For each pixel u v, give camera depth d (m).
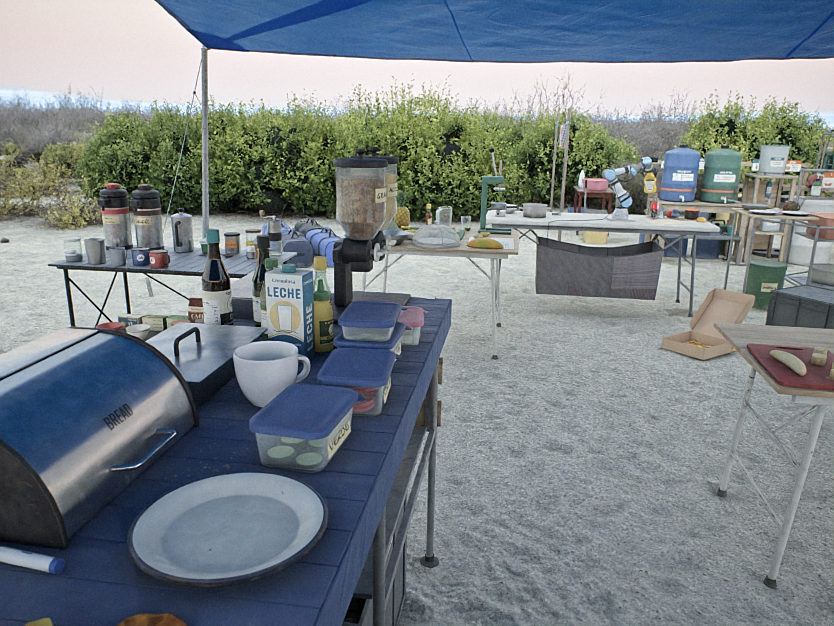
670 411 3.523
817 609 2.077
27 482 0.795
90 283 6.064
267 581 0.767
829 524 2.530
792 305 4.318
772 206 7.723
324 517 0.851
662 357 4.359
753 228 5.321
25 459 0.801
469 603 2.076
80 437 0.887
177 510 0.883
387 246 1.897
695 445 3.146
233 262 3.403
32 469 0.796
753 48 3.337
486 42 3.401
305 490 0.915
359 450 1.080
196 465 1.023
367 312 1.441
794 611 2.066
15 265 6.754
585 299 5.810
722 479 2.695
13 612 0.711
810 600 2.116
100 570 0.780
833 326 4.104
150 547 0.797
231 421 1.176
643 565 2.272
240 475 0.950
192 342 1.379
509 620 2.007
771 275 5.492
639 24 3.037
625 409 3.538
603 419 3.411
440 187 10.143
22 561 0.776
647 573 2.231
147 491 0.949
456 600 2.088
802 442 3.196
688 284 6.448
